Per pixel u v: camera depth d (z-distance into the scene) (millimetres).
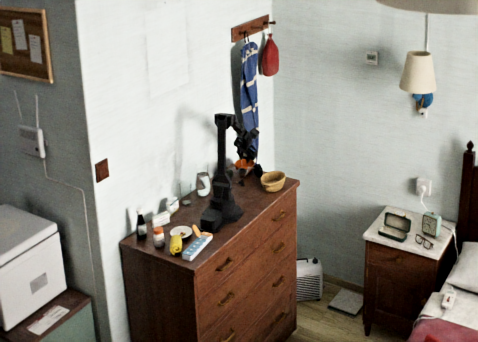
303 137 4224
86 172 2973
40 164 3163
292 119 4231
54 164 3097
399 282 3665
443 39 3517
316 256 4441
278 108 4268
